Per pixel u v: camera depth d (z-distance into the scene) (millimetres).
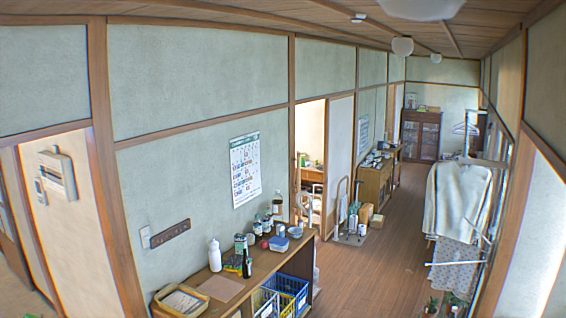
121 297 1856
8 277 3326
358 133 5239
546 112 996
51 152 1894
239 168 2684
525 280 1615
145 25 1727
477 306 1846
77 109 1456
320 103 5226
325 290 3566
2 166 2761
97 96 1531
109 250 1760
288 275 3277
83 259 2058
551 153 857
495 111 2958
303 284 3214
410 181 6881
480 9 1301
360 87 5090
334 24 2418
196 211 2315
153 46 1806
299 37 3200
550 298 1549
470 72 7343
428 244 4286
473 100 7469
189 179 2220
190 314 1832
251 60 2639
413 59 7967
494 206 2385
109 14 1475
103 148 1605
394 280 3675
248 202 2864
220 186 2514
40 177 2154
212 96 2310
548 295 1553
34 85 1235
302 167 5220
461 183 2439
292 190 3505
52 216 2194
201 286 2190
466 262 1764
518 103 1643
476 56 5912
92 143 1578
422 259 4058
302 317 3079
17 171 2357
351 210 5045
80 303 2391
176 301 1992
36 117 1269
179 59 1996
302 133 5503
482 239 2691
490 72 3889
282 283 3316
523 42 1409
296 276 3231
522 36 1432
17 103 1176
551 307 1554
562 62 811
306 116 5396
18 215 2798
